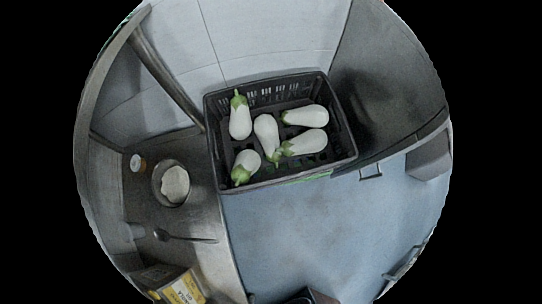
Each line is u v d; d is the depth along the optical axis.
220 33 0.340
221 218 0.641
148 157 0.719
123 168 0.709
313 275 0.756
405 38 0.131
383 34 0.201
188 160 0.707
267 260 0.803
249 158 0.494
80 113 0.058
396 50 0.189
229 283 0.555
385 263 0.700
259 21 0.325
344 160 0.422
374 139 0.383
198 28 0.303
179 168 0.670
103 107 0.391
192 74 0.464
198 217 0.643
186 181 0.652
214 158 0.451
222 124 0.631
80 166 0.062
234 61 0.457
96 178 0.456
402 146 0.270
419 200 0.803
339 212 0.856
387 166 0.904
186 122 0.745
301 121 0.549
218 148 0.527
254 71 0.521
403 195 0.839
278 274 0.773
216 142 0.518
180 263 0.580
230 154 0.601
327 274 0.749
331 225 0.840
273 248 0.823
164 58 0.357
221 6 0.254
